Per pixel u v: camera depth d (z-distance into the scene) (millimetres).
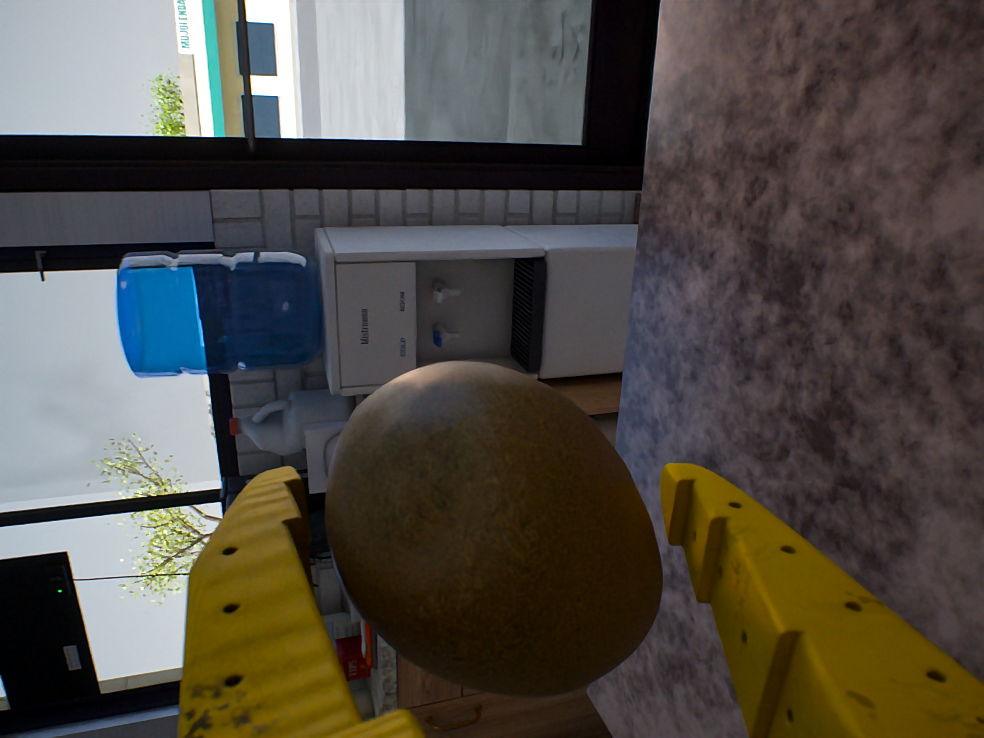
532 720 1788
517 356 1625
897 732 54
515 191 1785
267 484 92
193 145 1657
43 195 1463
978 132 150
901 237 172
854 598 70
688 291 266
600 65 1893
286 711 57
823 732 60
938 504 167
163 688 2078
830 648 64
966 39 150
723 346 247
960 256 157
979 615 158
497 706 1731
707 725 274
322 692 58
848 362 192
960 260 157
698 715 280
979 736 54
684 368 273
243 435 1790
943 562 167
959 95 153
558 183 1838
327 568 2008
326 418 1631
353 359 1433
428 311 1579
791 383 215
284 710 57
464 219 1773
